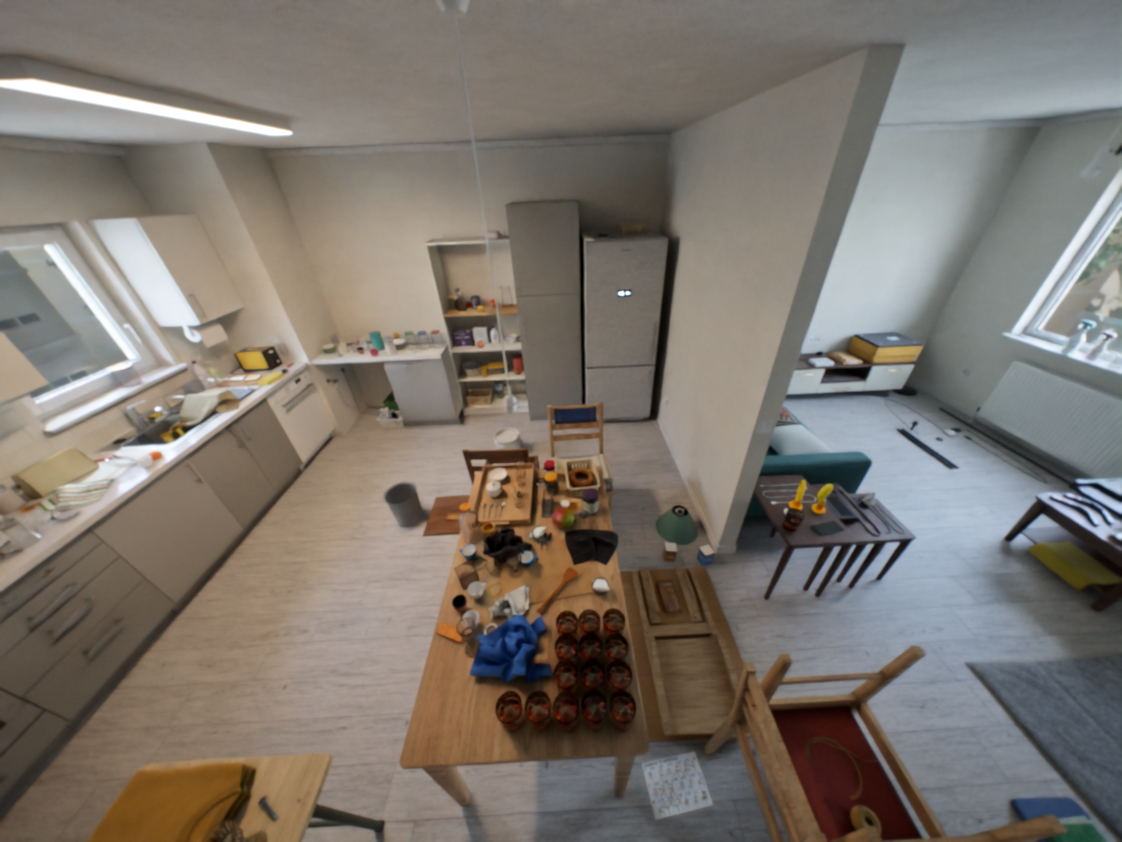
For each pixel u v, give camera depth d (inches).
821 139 54.91
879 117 49.96
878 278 154.35
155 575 85.93
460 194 132.08
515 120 87.51
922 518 110.09
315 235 137.60
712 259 95.53
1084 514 88.93
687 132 108.62
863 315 163.17
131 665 82.39
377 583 98.13
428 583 97.61
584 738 46.20
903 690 73.82
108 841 38.43
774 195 67.30
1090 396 115.26
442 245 140.19
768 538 105.95
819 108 55.01
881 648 80.46
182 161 103.78
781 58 49.50
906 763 64.71
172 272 102.96
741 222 79.71
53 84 40.98
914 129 124.77
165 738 71.42
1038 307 133.49
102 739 71.63
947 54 50.73
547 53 44.00
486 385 174.44
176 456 90.74
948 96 80.15
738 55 47.56
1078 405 118.06
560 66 49.02
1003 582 92.26
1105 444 112.57
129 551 81.10
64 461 82.14
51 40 35.09
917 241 146.78
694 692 72.90
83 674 72.54
